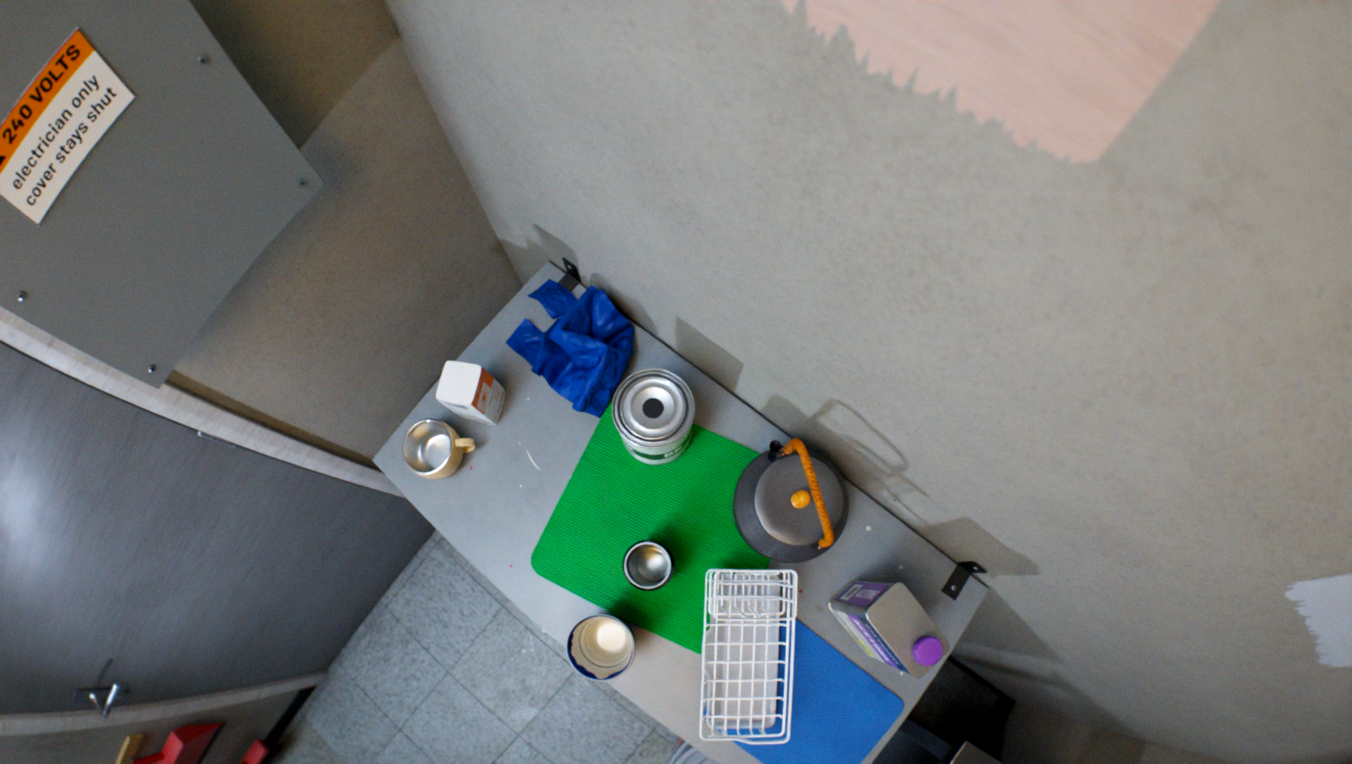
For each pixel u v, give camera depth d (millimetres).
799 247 428
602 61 383
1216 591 305
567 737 1442
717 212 467
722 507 776
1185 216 167
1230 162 129
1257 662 293
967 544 666
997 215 263
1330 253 102
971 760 732
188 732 832
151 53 253
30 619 374
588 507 780
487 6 400
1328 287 111
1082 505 400
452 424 827
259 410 735
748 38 280
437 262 929
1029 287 284
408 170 732
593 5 330
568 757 1420
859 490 782
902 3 198
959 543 684
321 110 535
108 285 336
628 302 829
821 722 672
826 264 421
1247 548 246
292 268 650
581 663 634
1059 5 144
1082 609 547
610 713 1467
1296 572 204
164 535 640
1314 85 70
